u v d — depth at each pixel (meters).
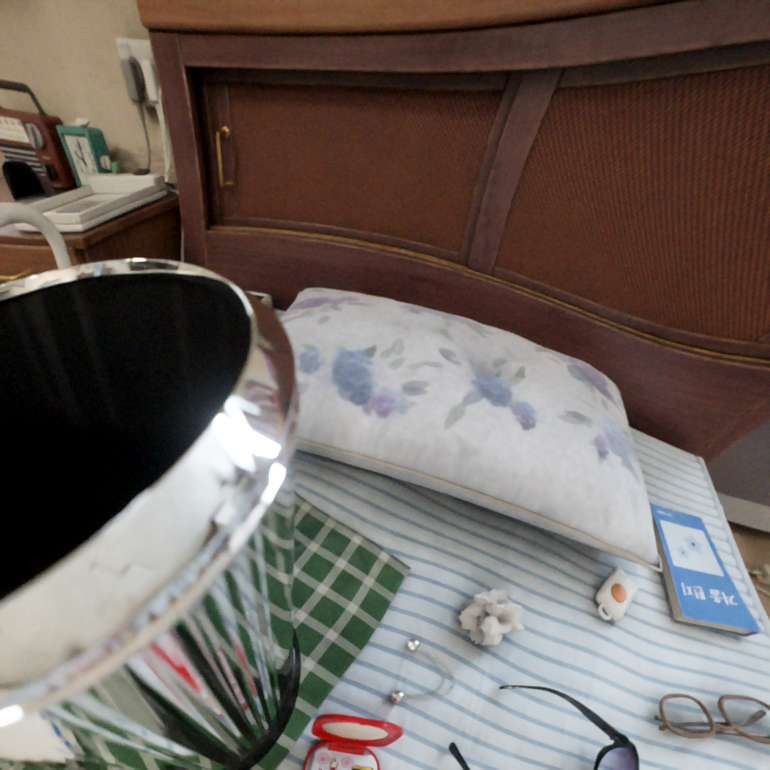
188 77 0.498
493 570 0.434
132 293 0.195
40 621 0.074
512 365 0.474
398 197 0.562
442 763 0.323
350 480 0.500
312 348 0.468
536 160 0.443
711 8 0.338
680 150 0.401
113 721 0.110
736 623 0.370
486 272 0.592
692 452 0.616
